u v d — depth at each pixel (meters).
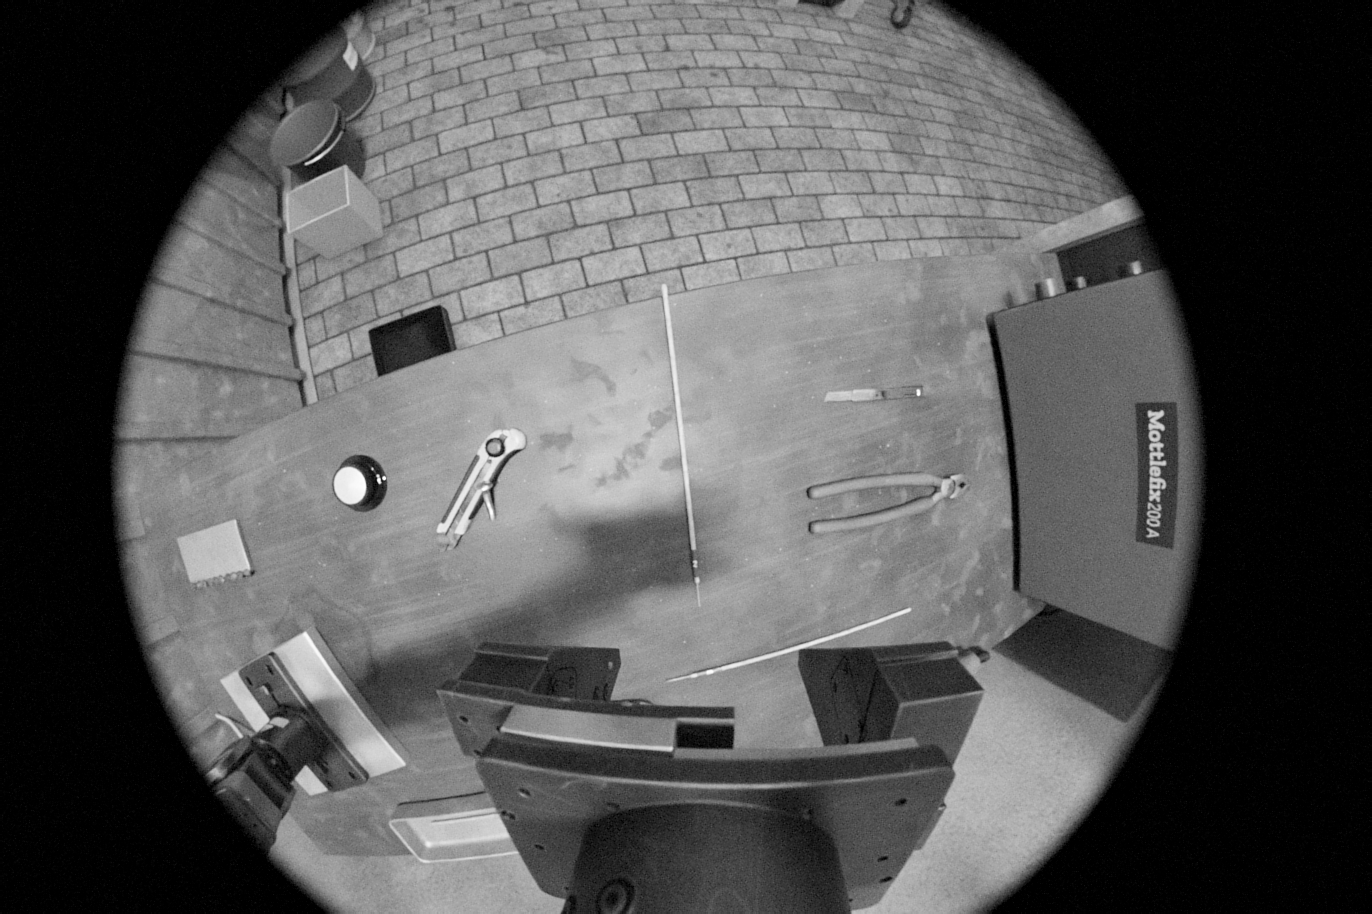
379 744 0.315
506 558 0.338
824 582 0.392
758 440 0.365
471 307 1.034
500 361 0.322
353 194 0.790
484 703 0.081
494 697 0.081
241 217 0.681
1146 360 0.219
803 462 0.375
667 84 1.046
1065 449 0.335
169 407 0.477
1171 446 0.209
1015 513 0.438
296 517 0.301
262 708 0.280
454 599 0.334
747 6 1.046
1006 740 0.355
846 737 0.102
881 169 1.193
